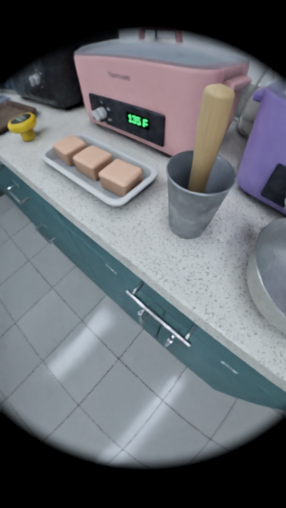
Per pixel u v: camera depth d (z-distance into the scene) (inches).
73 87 19.43
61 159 15.40
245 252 11.01
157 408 33.87
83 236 18.72
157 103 12.29
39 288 46.93
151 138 14.66
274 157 9.77
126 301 28.48
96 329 41.88
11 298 45.47
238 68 11.30
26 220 58.77
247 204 13.02
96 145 15.93
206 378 28.49
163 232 11.83
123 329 41.86
